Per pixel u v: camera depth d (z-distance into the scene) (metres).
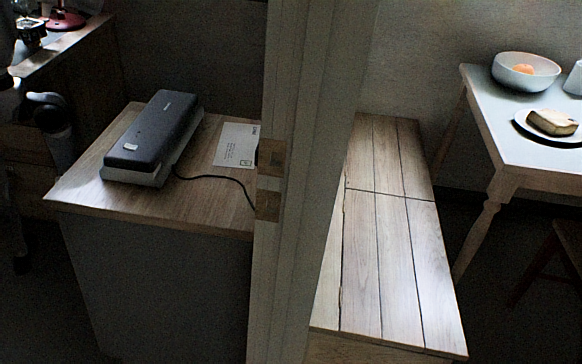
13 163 1.655
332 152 0.624
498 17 1.660
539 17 1.641
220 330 1.191
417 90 1.882
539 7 1.621
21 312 1.568
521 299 1.771
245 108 2.071
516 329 1.660
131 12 1.873
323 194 0.676
